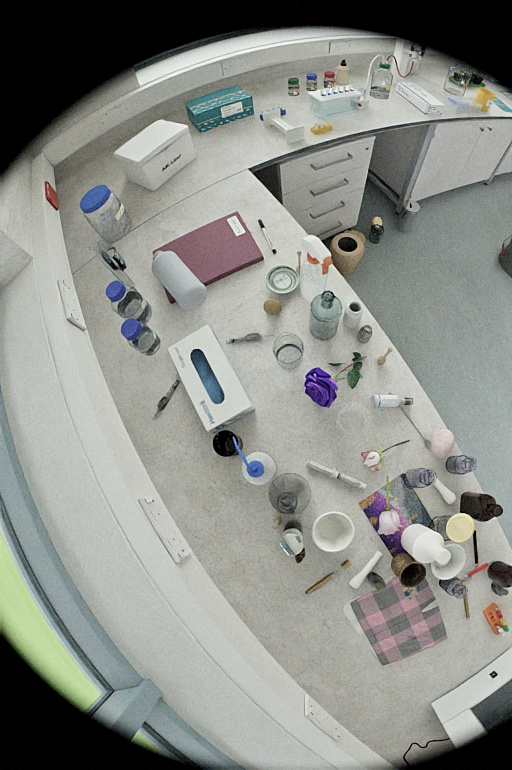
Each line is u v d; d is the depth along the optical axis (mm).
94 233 975
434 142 1325
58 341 630
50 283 658
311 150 1095
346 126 1060
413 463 843
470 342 1838
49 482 573
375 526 814
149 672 504
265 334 899
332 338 897
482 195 2052
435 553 617
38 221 702
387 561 801
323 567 801
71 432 591
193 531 815
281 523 820
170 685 500
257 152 1026
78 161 1026
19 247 600
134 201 995
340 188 1444
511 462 1722
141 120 1041
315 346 893
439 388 1793
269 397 871
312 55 1018
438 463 842
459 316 1865
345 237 1681
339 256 1669
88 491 572
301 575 797
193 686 502
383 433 856
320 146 1059
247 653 558
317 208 1523
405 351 1827
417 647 750
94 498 570
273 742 471
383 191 1940
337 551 752
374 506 822
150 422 861
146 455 847
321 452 849
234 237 929
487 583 782
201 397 805
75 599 504
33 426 593
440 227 1977
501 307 1881
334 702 720
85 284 937
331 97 956
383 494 827
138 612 532
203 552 806
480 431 1753
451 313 1868
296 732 483
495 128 1308
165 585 549
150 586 543
